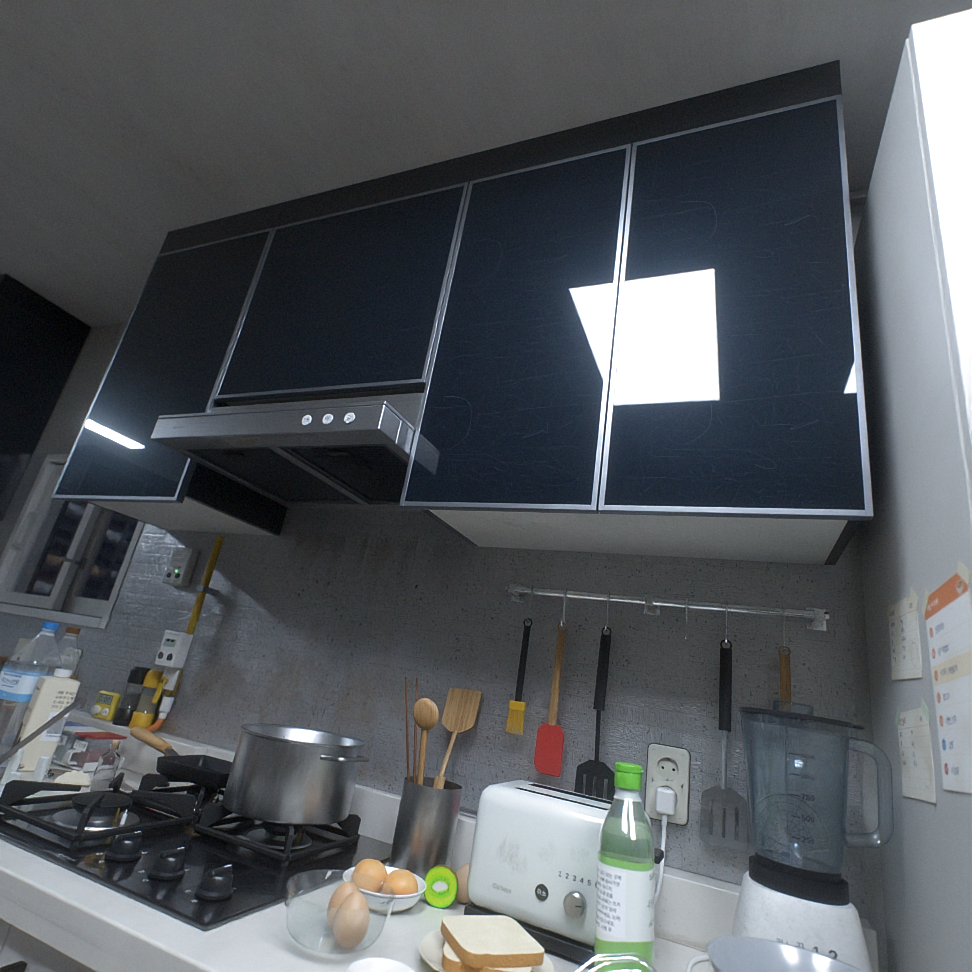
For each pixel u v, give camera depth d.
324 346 1.303
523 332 1.098
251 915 0.748
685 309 0.981
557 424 0.993
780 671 0.983
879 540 0.912
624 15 1.045
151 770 1.392
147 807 1.112
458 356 1.138
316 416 1.068
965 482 0.573
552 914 0.785
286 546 1.573
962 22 0.745
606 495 0.910
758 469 0.836
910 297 0.761
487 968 0.653
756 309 0.931
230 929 0.701
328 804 1.008
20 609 1.908
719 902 0.889
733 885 0.926
